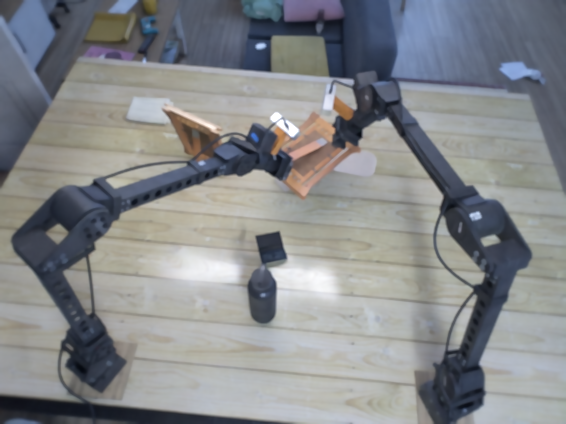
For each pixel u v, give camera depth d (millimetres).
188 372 1028
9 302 1111
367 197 1349
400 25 3362
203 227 1263
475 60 3137
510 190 1387
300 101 1594
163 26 2534
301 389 1015
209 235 1248
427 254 1239
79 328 812
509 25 3418
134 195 718
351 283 1177
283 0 2598
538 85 2998
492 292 699
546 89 2976
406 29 3333
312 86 1646
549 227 1309
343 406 997
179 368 1032
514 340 1102
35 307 1106
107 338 890
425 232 1282
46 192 1315
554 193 1386
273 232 1259
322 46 2314
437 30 3341
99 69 1657
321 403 999
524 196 1375
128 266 1182
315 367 1045
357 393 1015
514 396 1024
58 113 1512
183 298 1135
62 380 919
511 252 665
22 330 1071
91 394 983
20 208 1278
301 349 1069
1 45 1681
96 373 923
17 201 1292
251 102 1581
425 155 810
